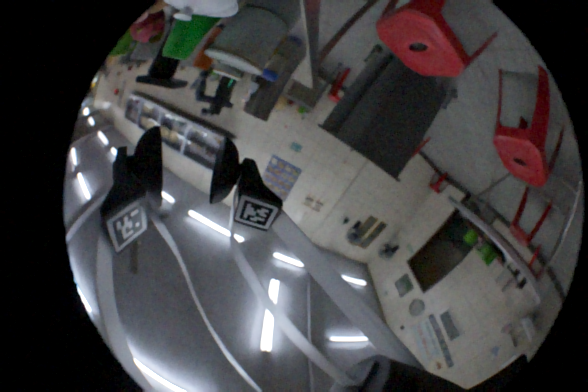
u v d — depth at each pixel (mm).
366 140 742
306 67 303
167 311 989
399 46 331
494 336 725
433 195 3389
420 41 246
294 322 2029
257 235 3147
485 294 1343
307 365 1465
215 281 1842
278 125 2602
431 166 3142
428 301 2277
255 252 2771
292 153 2871
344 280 60
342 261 4043
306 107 1731
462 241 3193
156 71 155
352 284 3486
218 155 90
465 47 302
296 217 3542
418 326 2115
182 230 2050
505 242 411
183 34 61
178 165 2684
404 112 702
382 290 3461
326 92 2379
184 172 2786
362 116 732
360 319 55
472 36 197
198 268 1803
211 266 1985
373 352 2038
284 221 75
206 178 2927
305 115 2458
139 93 1456
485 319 1082
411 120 751
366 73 829
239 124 2506
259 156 2841
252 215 72
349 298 58
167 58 155
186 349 788
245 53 128
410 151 891
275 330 1759
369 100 720
